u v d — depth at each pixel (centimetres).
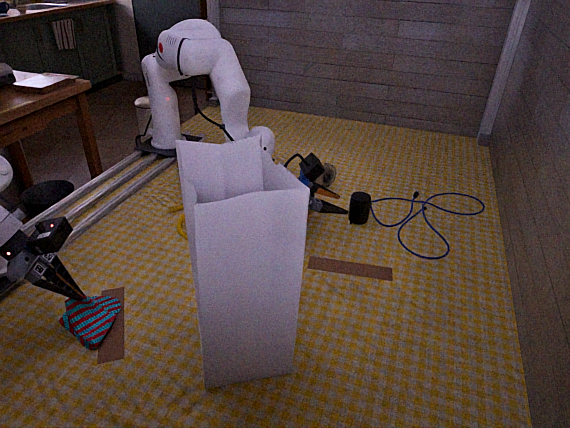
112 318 84.6
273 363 73.8
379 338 83.4
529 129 108.5
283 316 68.2
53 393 71.9
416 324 86.6
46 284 76.1
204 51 102.3
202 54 102.1
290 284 65.1
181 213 119.9
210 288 61.6
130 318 86.5
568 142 78.9
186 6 444.7
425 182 138.2
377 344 82.1
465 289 95.6
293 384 74.4
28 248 73.8
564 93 86.9
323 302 91.4
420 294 94.0
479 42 153.7
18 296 91.1
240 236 58.5
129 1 462.8
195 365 77.3
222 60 104.6
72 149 345.6
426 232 114.3
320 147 160.0
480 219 120.2
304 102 188.4
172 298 91.6
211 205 54.3
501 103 154.7
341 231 113.9
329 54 174.1
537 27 122.4
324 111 187.3
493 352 80.9
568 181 75.0
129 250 105.3
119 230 112.4
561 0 103.0
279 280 64.4
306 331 84.5
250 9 175.7
